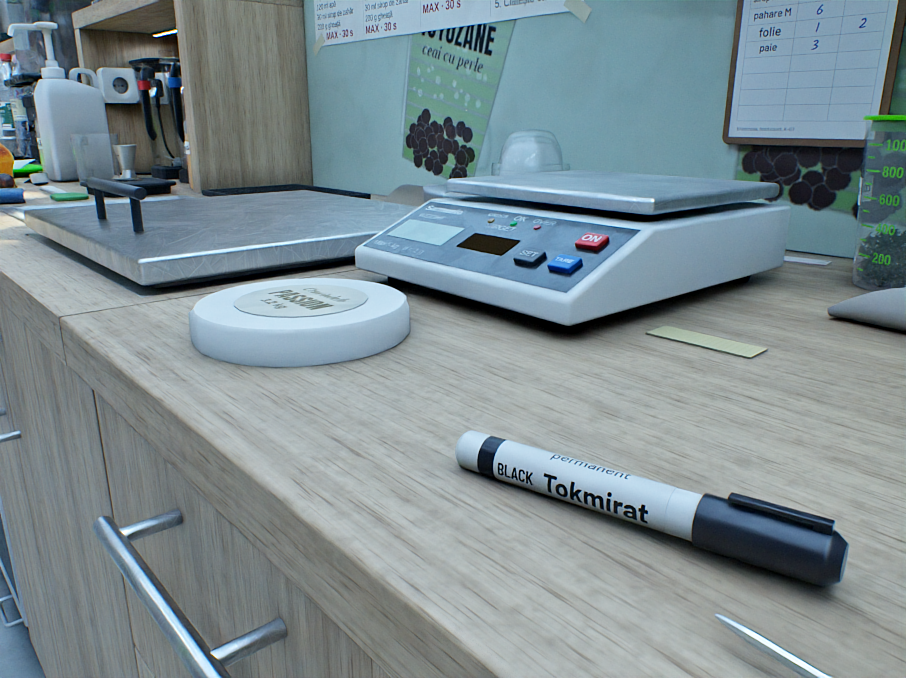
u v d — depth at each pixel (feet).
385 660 0.750
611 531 0.801
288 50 4.552
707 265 1.745
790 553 0.685
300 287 1.630
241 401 1.169
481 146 3.577
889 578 0.719
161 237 2.168
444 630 0.653
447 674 0.661
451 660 0.651
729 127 2.560
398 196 3.385
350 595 0.783
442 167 3.834
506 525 0.813
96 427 1.809
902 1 2.091
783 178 2.478
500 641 0.633
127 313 1.696
